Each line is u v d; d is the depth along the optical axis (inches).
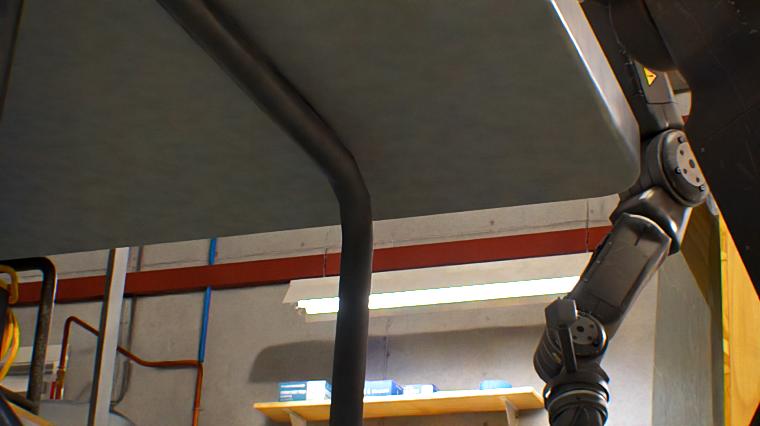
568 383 55.18
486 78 37.02
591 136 39.64
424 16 34.43
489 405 207.30
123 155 42.40
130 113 39.88
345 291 40.79
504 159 41.27
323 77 37.45
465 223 223.72
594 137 39.69
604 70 38.40
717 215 206.55
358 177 41.14
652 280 208.53
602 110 38.31
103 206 45.96
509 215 221.44
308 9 34.42
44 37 36.21
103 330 86.35
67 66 37.57
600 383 55.32
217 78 37.79
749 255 57.28
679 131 64.87
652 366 203.36
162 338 236.09
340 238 230.99
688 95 218.10
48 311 84.88
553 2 33.85
